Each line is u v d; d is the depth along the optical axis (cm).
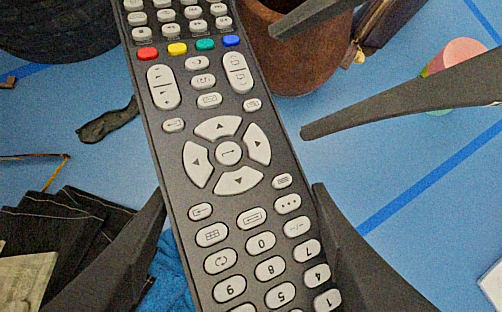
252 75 14.6
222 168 12.4
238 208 11.9
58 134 36.6
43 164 35.4
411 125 46.8
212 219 11.4
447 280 41.1
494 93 9.3
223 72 14.2
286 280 11.4
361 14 45.6
